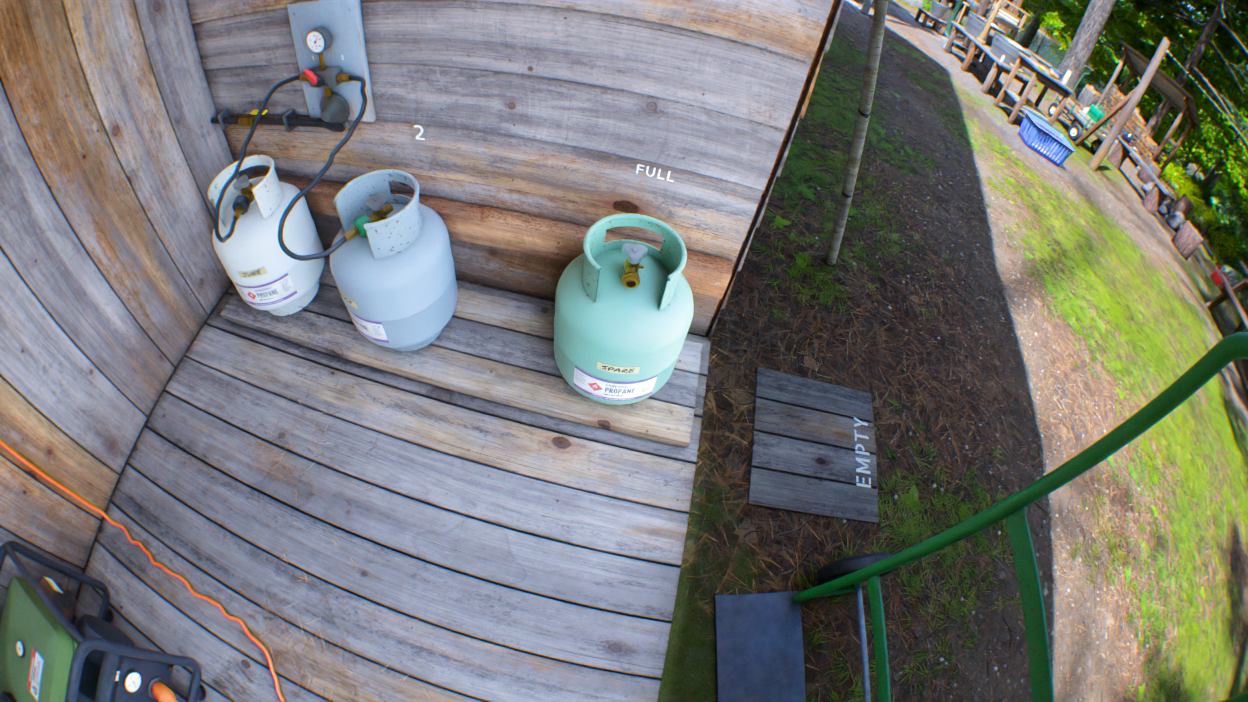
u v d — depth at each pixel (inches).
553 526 44.35
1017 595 43.41
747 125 38.03
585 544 43.77
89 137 24.33
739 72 34.36
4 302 17.81
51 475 24.46
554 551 42.95
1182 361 82.19
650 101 37.98
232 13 31.79
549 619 39.15
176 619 29.66
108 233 30.64
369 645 34.53
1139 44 258.11
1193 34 174.61
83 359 29.55
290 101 41.02
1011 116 145.92
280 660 31.26
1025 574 17.78
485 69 37.21
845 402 56.95
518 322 55.45
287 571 36.47
